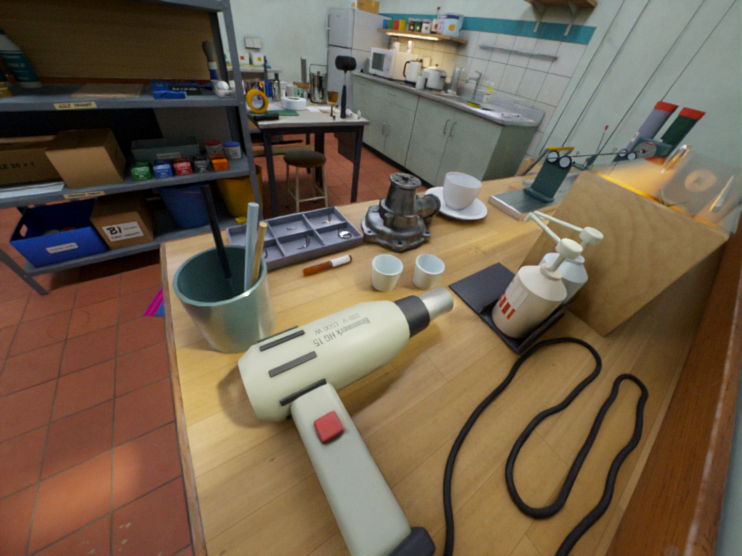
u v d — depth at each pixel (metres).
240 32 2.682
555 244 0.391
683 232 0.267
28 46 0.941
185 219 1.458
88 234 1.174
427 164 2.563
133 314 1.197
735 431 0.217
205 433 0.216
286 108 1.563
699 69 1.279
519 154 2.180
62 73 1.035
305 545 0.175
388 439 0.236
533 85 1.988
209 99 1.102
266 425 0.229
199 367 0.257
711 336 0.350
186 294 0.246
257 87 1.528
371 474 0.170
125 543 0.665
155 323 1.182
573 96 1.796
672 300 0.469
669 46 1.340
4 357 0.957
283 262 0.377
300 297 0.346
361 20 2.775
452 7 2.312
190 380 0.247
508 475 0.220
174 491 0.767
